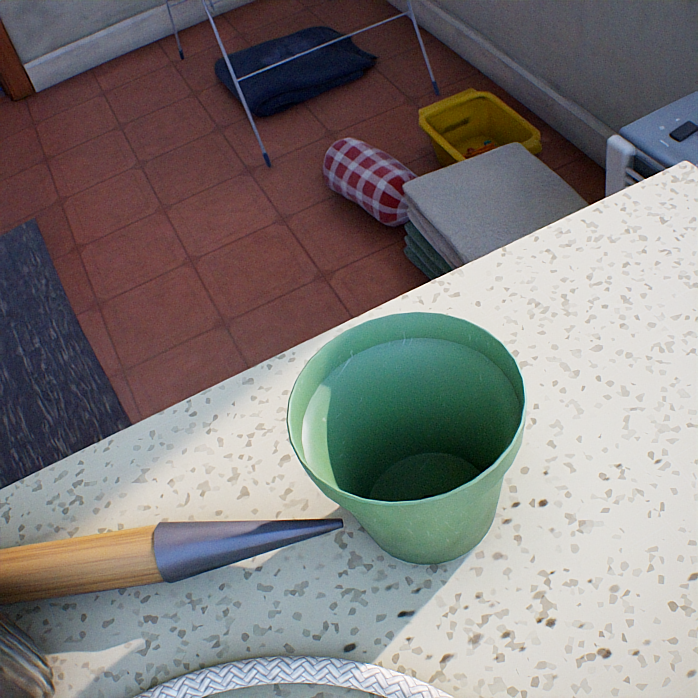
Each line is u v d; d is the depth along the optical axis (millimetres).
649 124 946
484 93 1726
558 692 319
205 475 415
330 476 341
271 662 336
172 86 2161
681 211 477
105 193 1900
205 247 1711
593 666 323
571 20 1538
